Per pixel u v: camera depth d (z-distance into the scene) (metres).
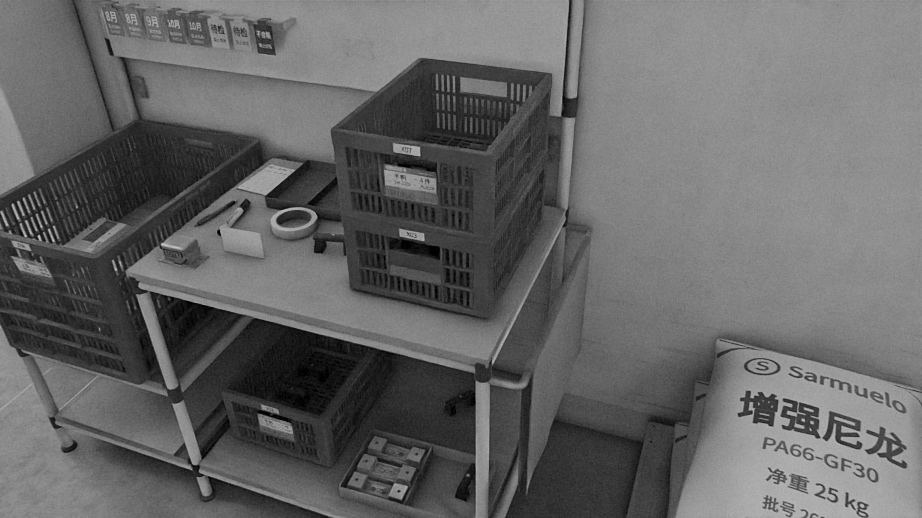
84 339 1.733
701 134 1.575
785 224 1.616
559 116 1.624
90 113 2.122
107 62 2.077
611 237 1.793
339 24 1.697
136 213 2.137
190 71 1.987
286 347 2.113
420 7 1.603
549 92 1.512
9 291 1.738
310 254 1.604
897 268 1.579
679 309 1.835
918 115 1.404
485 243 1.304
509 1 1.525
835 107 1.449
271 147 2.029
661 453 1.933
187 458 1.909
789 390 1.491
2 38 1.825
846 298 1.658
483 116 1.613
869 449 1.370
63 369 2.414
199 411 2.024
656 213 1.714
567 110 1.616
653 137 1.617
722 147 1.574
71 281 1.604
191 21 1.773
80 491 2.011
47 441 2.160
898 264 1.573
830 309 1.687
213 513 1.947
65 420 2.030
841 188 1.530
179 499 1.985
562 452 2.100
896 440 1.399
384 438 1.936
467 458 1.869
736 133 1.547
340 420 1.992
